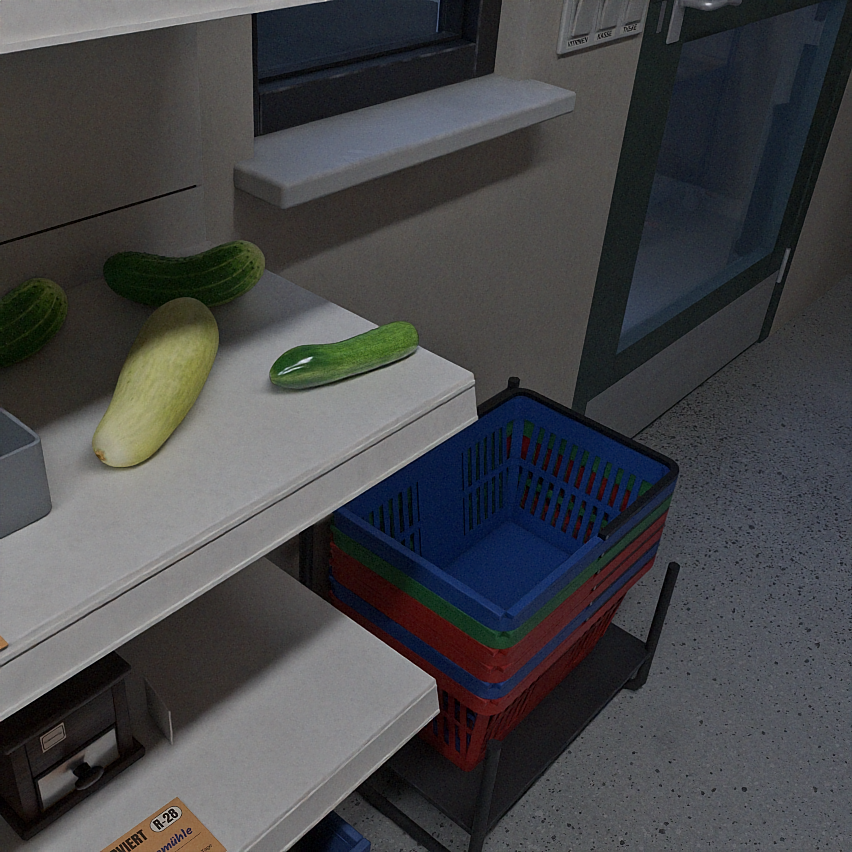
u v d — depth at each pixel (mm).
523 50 1413
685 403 2609
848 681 1858
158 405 703
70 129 850
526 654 1309
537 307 1767
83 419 750
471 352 1657
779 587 2055
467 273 1545
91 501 674
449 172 1400
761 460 2423
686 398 2630
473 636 1265
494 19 1406
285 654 1074
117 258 868
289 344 863
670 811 1600
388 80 1292
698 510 2244
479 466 1614
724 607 1994
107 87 860
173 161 946
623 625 1932
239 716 1004
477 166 1446
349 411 786
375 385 820
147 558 633
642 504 1420
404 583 1318
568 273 1803
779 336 2954
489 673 1274
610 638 1736
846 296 3213
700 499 2277
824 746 1730
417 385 825
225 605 1127
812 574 2096
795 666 1878
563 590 1315
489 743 1304
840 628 1970
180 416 724
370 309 1393
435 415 820
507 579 1607
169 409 710
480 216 1506
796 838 1578
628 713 1756
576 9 1452
